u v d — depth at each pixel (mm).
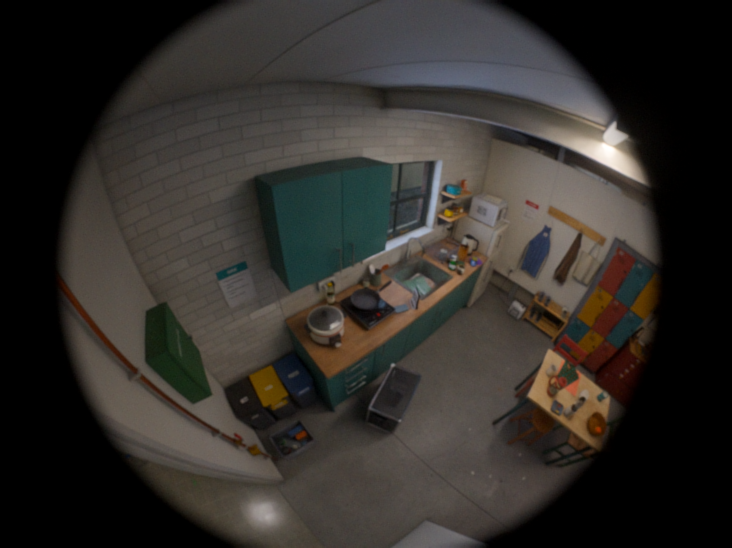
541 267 2607
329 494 1279
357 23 277
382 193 1347
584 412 1004
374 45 415
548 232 2312
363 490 1323
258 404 1517
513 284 3211
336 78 909
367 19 257
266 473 1115
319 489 1312
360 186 1216
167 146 695
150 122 569
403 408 1570
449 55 411
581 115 451
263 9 179
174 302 1078
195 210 959
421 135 1697
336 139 1280
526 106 676
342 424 1864
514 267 2997
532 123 699
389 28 295
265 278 1469
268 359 1867
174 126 666
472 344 2598
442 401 2031
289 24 256
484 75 511
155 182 737
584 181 1666
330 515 1106
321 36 343
